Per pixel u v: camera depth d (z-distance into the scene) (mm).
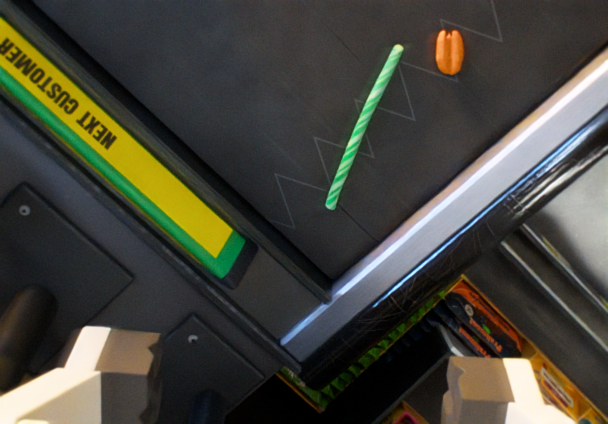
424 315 1298
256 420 1209
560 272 1603
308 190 720
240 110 697
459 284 1313
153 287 755
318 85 688
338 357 747
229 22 672
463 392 172
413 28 670
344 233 733
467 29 670
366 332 738
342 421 858
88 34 678
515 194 693
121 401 173
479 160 706
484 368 180
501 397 172
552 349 1379
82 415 168
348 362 751
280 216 729
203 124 702
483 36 671
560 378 1357
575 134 679
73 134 658
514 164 687
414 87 687
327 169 713
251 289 741
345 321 741
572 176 685
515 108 691
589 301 1623
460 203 700
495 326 1318
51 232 730
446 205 701
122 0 668
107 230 737
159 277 752
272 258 730
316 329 744
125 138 684
